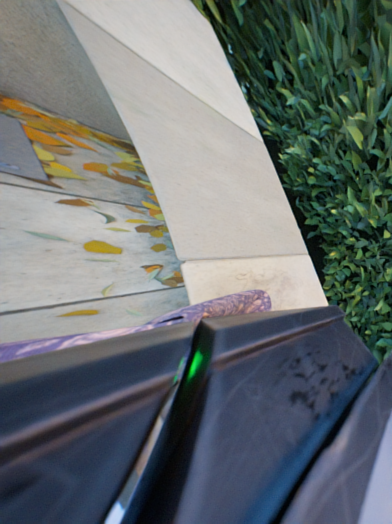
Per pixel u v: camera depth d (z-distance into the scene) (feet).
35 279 1.303
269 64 2.974
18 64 1.570
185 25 1.508
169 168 0.862
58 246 1.405
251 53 2.272
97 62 0.894
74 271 1.389
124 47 1.026
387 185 1.755
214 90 1.400
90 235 1.509
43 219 1.431
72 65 1.586
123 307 1.438
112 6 1.101
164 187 0.805
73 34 1.491
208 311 0.230
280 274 1.072
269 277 0.999
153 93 1.005
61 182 1.567
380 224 1.460
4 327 1.200
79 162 1.688
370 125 1.184
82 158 1.713
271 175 1.473
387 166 1.717
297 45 2.049
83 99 1.724
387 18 1.041
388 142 1.164
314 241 3.066
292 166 2.094
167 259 1.726
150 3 1.330
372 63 1.101
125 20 1.115
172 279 1.673
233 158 1.211
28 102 1.711
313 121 1.754
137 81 0.977
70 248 1.427
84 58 1.567
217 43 1.763
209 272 0.772
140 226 1.701
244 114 1.570
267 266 1.021
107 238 1.552
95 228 1.541
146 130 0.879
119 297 1.451
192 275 0.723
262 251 1.041
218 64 1.613
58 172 1.577
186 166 0.927
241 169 1.221
